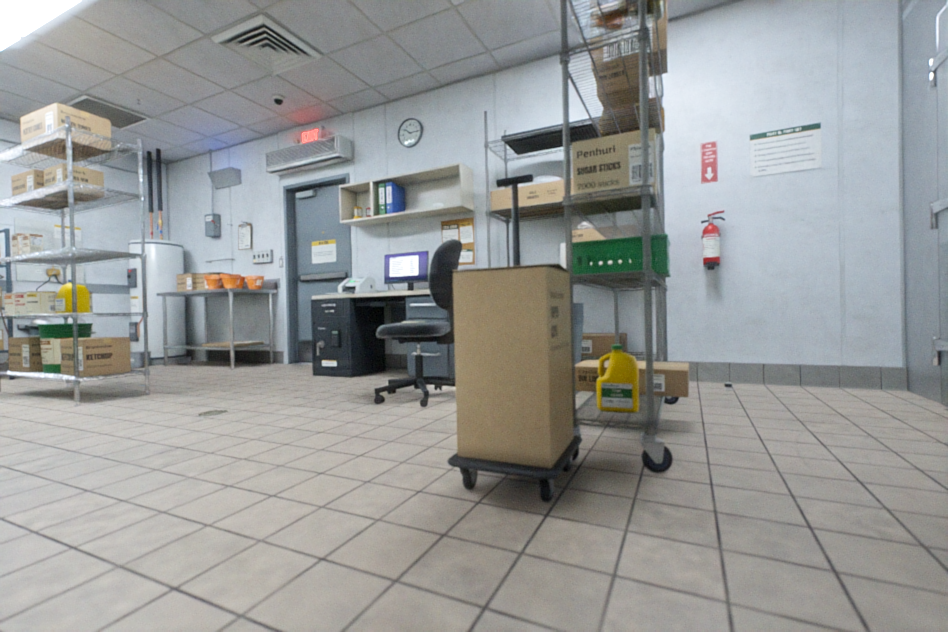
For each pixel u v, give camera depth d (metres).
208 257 5.848
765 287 3.124
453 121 4.202
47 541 1.154
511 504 1.287
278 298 5.284
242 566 1.007
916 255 2.658
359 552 1.050
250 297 5.501
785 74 3.058
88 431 2.284
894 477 1.434
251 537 1.138
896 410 2.311
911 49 2.688
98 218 5.485
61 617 0.858
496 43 3.604
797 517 1.177
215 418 2.491
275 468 1.645
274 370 4.635
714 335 3.267
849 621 0.794
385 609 0.847
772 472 1.492
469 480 1.376
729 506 1.247
